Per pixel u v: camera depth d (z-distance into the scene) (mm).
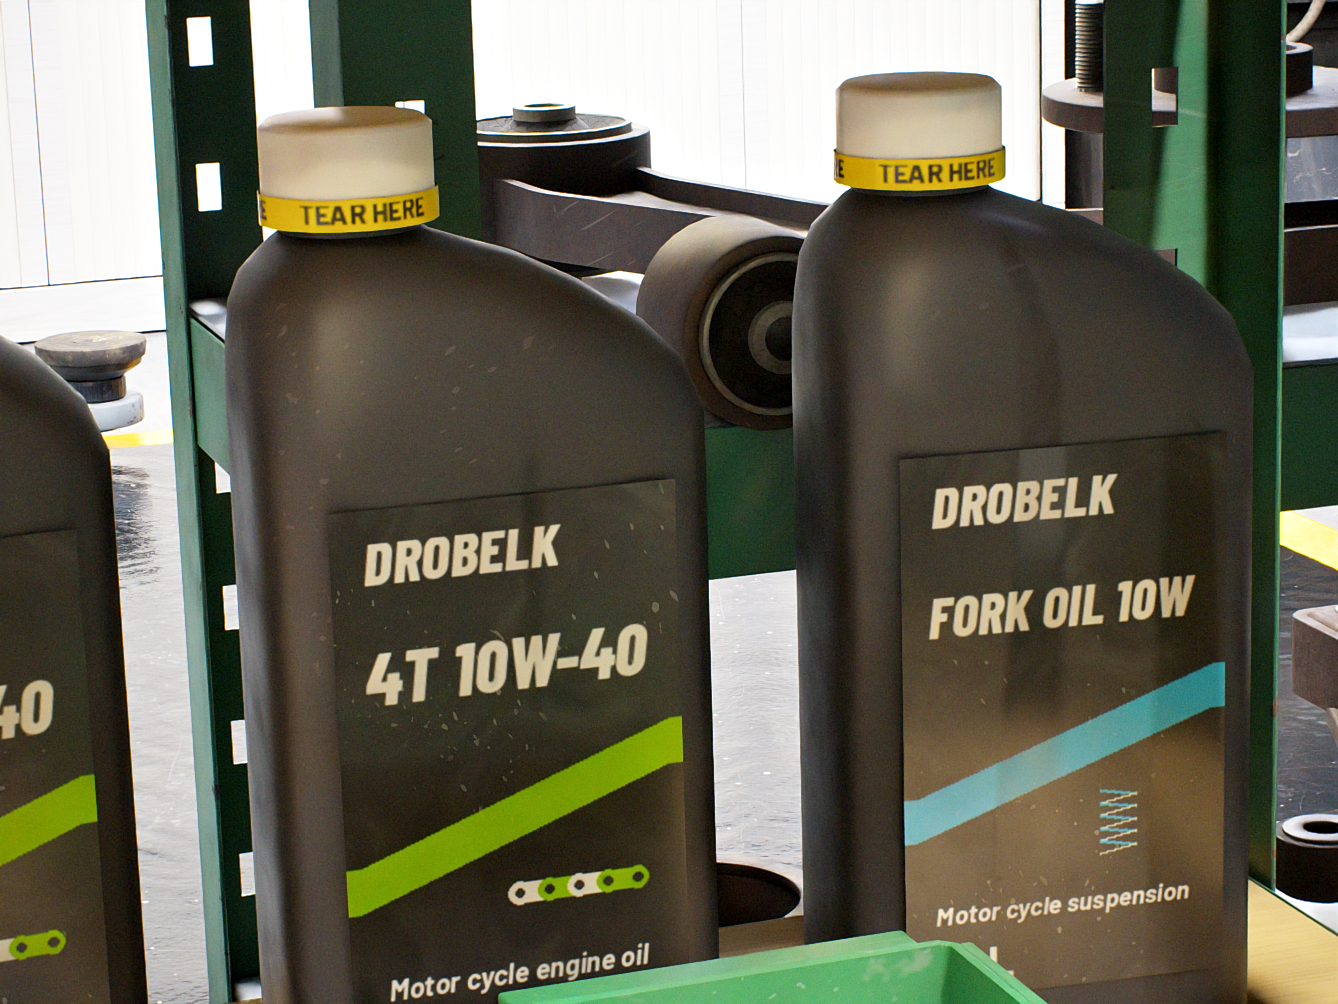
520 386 743
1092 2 1195
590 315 751
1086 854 802
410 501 739
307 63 4590
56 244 4524
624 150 1141
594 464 751
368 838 752
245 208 1166
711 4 4763
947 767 788
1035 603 784
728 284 914
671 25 4750
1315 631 1311
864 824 794
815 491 795
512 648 753
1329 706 1306
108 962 754
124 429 3979
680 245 942
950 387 769
